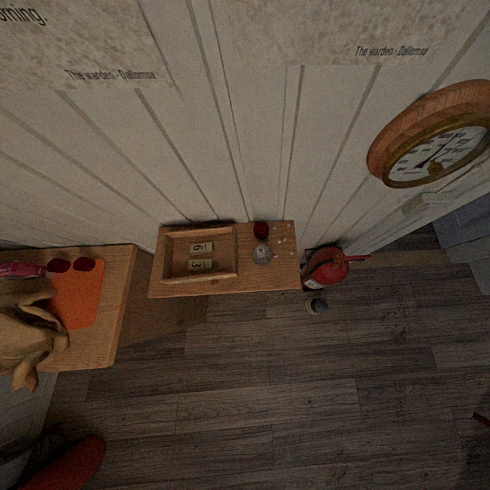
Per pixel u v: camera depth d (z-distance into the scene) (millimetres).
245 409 1169
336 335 1330
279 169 330
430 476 1082
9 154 271
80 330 527
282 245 506
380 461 1100
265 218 515
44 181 319
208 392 1195
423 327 1363
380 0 146
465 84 208
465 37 179
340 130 269
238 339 1305
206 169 318
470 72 202
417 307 1411
